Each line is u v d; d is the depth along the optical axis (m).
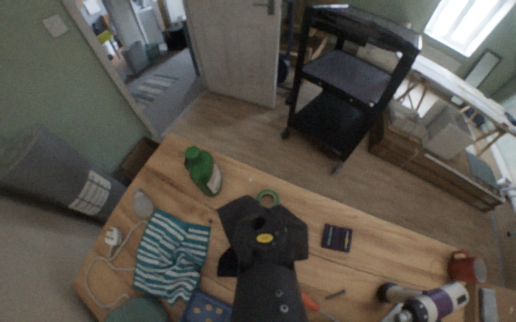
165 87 1.912
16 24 0.234
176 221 0.388
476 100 1.014
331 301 0.312
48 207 0.472
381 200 1.209
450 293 0.160
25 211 0.329
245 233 0.190
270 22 0.927
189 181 0.462
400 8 1.675
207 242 0.380
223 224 0.405
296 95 1.075
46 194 0.421
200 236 0.386
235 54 1.268
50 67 0.408
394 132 1.250
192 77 2.014
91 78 0.632
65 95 0.529
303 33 0.707
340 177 1.311
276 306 0.094
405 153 1.228
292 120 1.288
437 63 1.952
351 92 0.832
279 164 1.358
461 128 0.986
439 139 1.031
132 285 0.301
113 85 0.792
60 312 0.187
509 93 1.340
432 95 2.209
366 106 0.779
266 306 0.094
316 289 0.329
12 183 0.291
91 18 2.229
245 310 0.094
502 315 0.201
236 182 0.466
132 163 1.128
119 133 0.988
